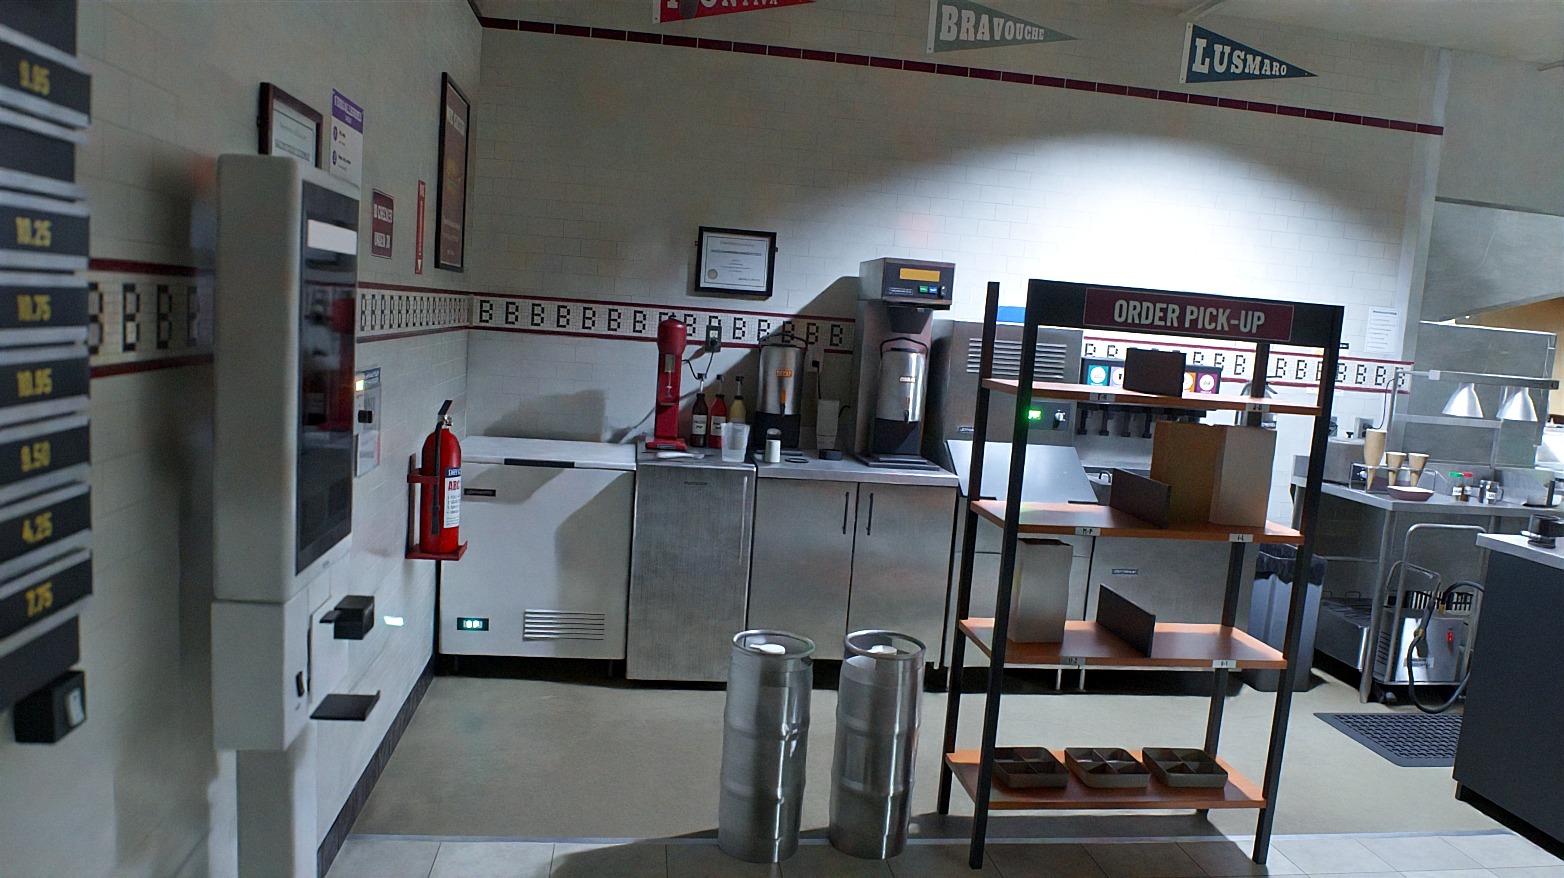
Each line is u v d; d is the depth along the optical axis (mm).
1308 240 4987
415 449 3551
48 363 1195
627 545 4108
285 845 1795
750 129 4581
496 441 4412
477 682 4078
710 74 4528
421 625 3816
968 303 4810
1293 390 5079
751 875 2810
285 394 1584
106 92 1369
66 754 1357
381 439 3057
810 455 4534
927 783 3464
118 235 1430
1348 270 5035
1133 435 4841
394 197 3041
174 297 1614
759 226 4642
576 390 4633
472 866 2746
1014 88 4707
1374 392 5139
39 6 1133
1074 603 4342
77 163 1309
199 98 1664
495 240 4504
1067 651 2918
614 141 4513
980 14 4639
